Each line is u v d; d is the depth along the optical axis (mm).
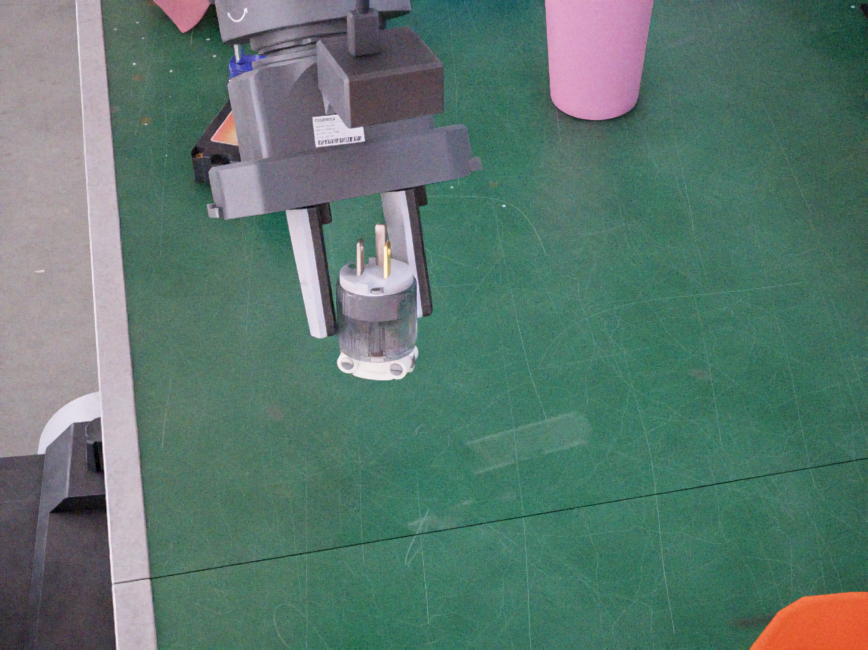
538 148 1096
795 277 989
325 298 734
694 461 876
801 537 834
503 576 819
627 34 1071
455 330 960
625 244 1017
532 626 795
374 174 721
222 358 947
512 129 1114
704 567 820
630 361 936
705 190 1057
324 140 715
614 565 823
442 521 848
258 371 938
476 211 1046
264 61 717
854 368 927
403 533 843
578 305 974
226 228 1039
